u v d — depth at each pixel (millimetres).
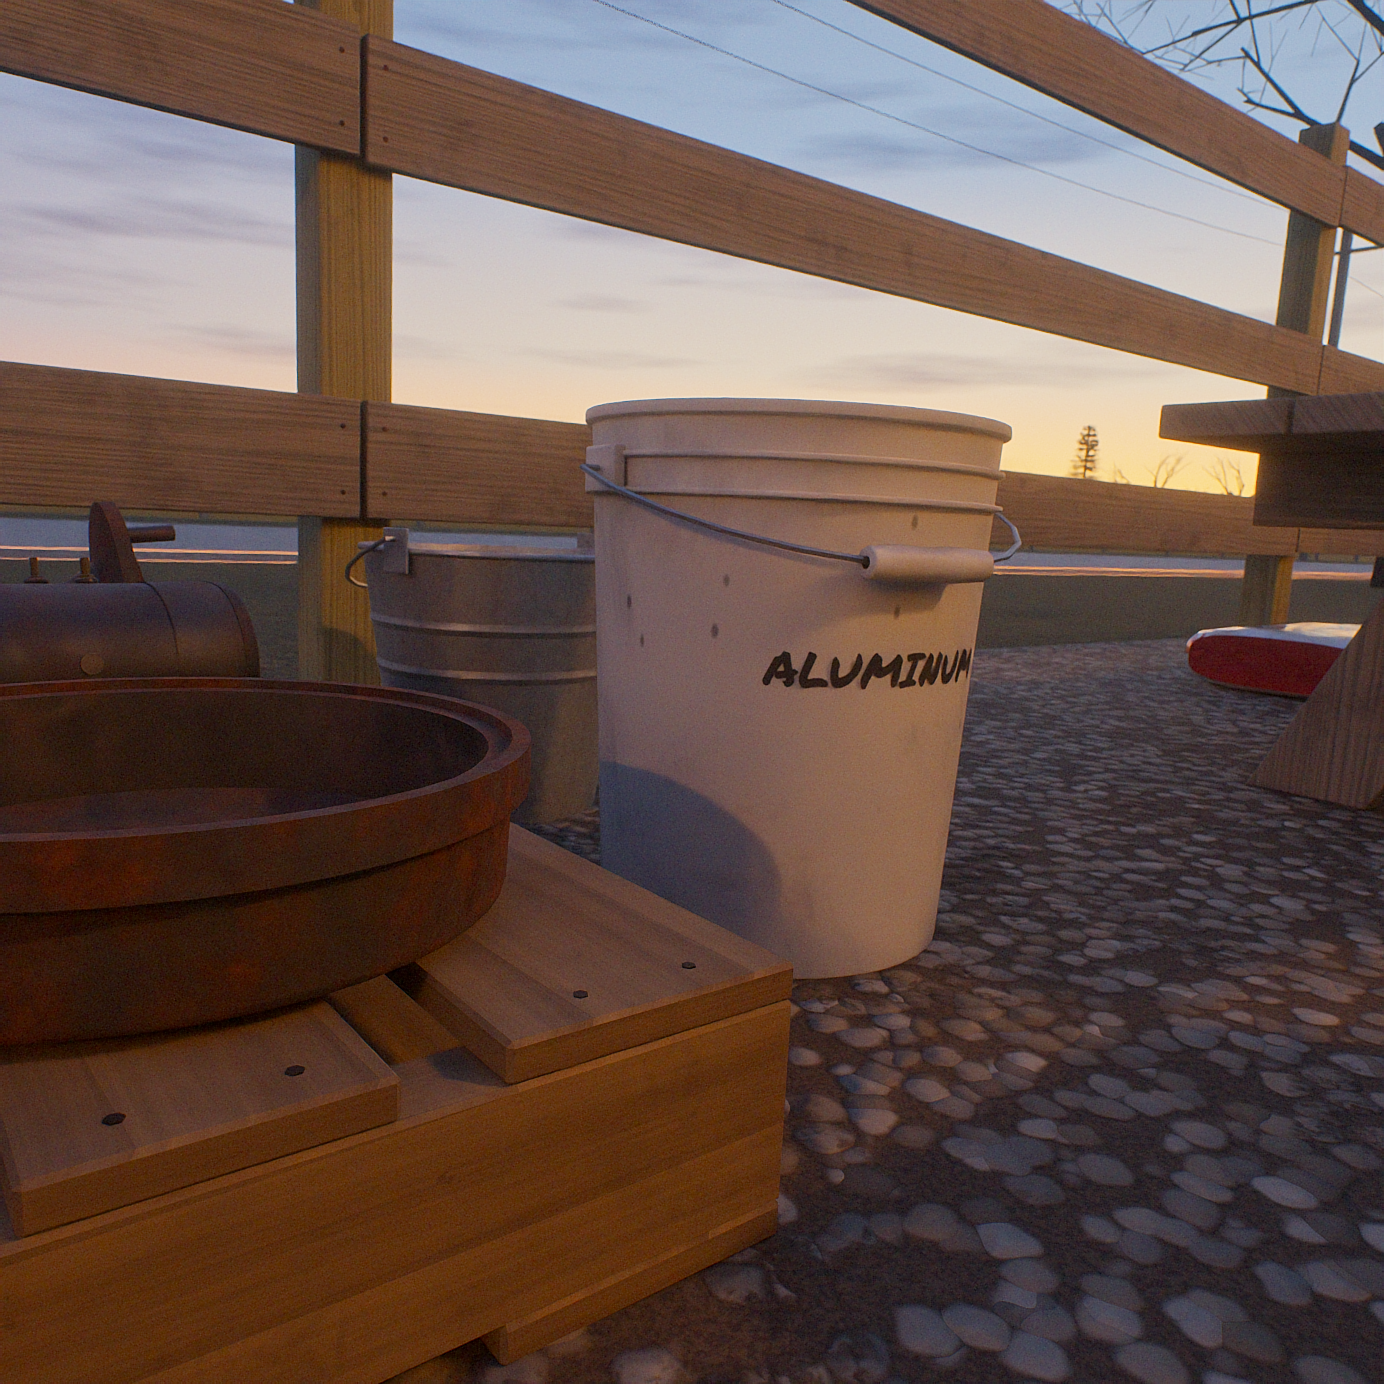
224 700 596
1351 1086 611
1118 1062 626
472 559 969
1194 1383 389
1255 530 2639
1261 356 2530
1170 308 2268
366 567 1048
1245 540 2616
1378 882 994
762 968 432
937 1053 627
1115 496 2249
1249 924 867
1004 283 1934
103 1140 296
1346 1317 426
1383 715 1250
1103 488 2218
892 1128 546
